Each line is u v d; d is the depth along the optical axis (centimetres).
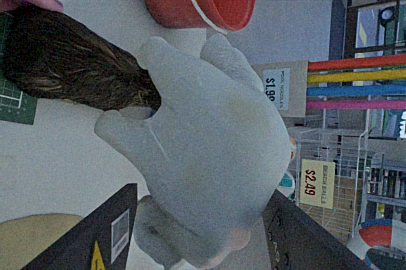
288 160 9.4
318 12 438.5
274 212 9.8
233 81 10.3
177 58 10.7
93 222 7.1
